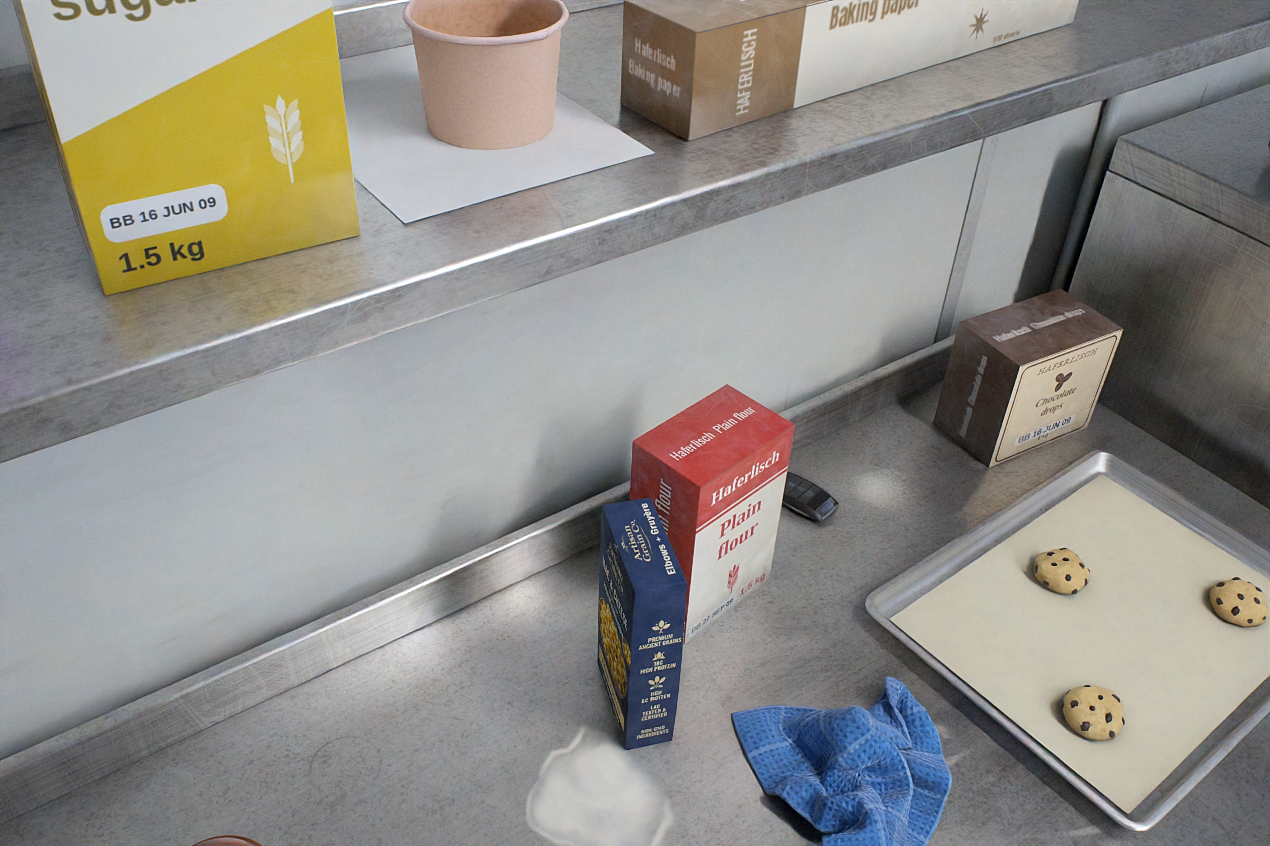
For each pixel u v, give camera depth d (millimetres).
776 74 716
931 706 1053
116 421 504
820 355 1353
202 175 528
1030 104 801
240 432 913
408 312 570
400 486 1054
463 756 990
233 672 982
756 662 1086
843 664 1088
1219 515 1279
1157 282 1360
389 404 992
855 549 1214
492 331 1019
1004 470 1327
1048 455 1352
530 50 642
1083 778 991
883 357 1441
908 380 1408
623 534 921
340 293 546
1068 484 1301
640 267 1088
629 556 902
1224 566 1207
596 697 1046
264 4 498
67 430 492
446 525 1121
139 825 923
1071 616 1142
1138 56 857
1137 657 1102
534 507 1187
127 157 505
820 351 1349
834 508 1252
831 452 1341
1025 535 1234
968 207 1368
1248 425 1323
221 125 519
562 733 1013
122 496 879
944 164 1296
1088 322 1313
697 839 936
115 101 488
